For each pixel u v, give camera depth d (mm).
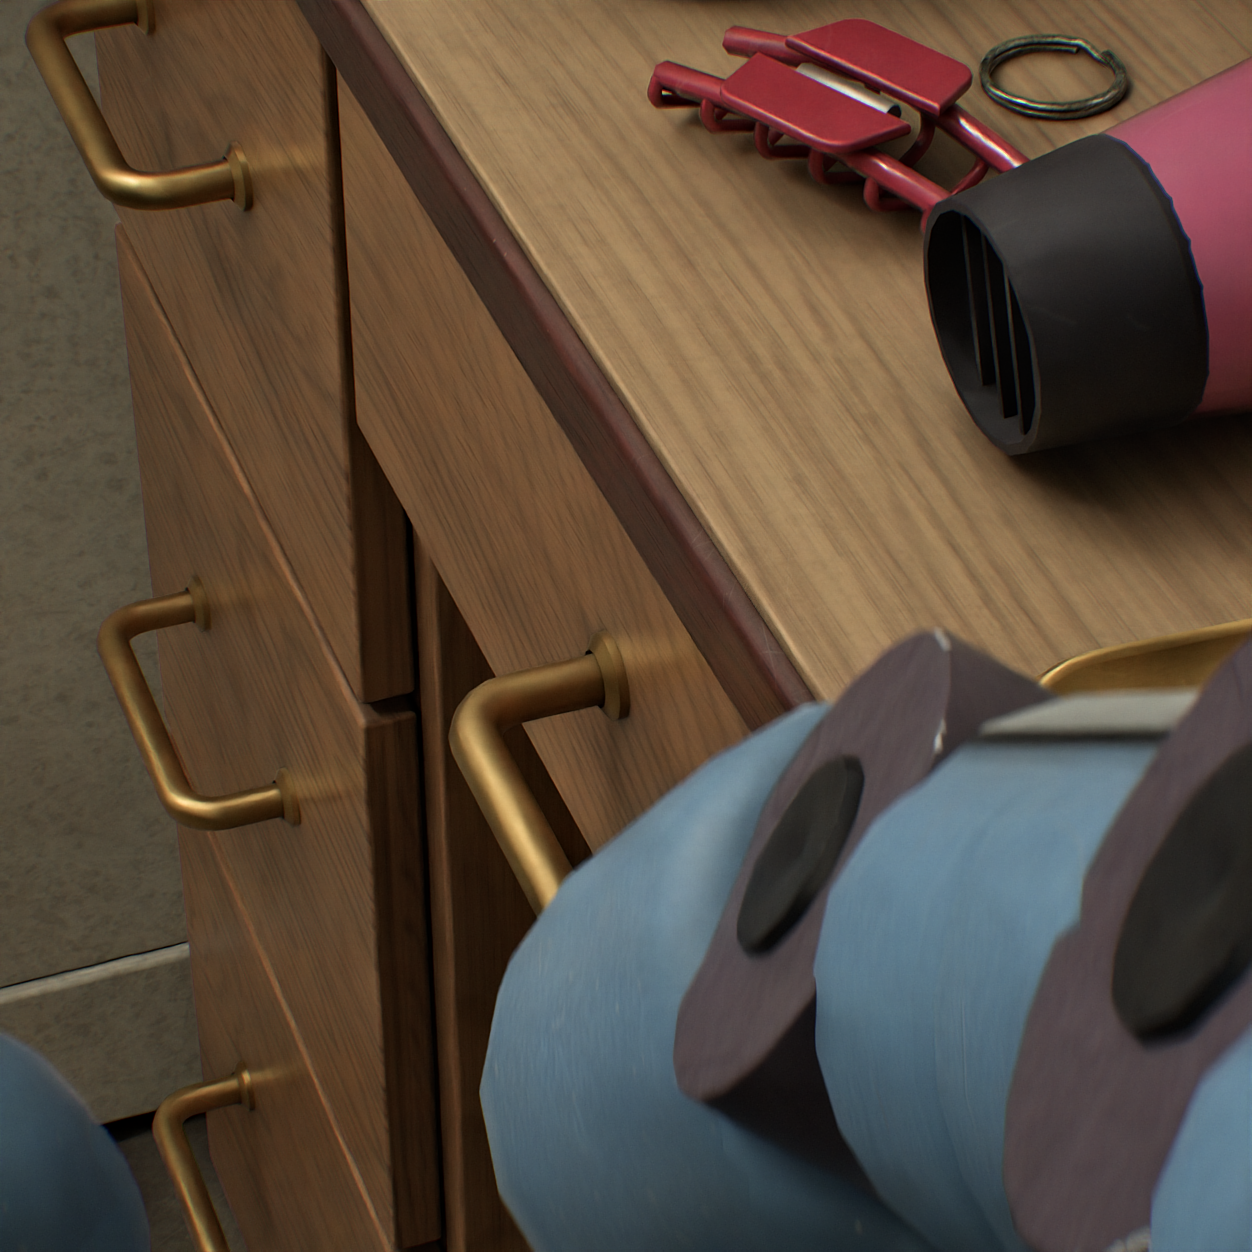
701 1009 113
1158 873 80
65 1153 135
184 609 1148
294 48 861
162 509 1189
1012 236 612
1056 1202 77
